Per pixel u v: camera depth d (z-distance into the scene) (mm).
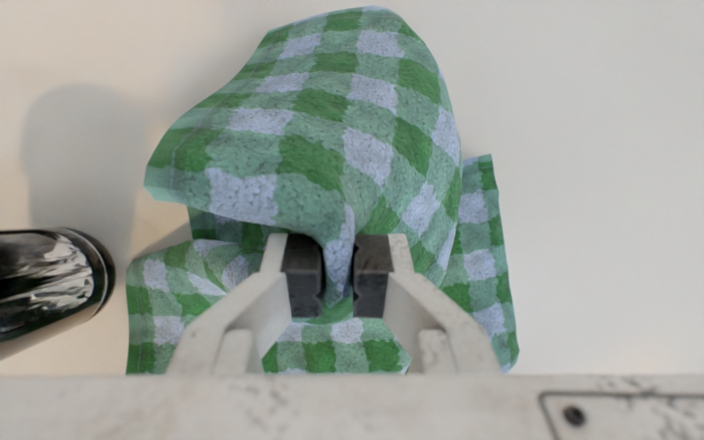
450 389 50
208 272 155
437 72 142
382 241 90
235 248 150
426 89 133
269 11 199
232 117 101
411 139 119
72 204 192
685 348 238
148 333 193
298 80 127
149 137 195
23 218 190
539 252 224
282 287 81
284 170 84
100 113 192
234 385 50
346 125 108
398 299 80
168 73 195
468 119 215
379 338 178
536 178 221
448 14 211
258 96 118
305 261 84
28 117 188
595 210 227
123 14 191
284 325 88
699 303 238
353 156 99
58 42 188
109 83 192
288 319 89
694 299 238
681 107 231
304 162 87
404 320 81
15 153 188
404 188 114
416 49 144
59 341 194
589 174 225
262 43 163
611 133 226
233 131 94
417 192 120
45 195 190
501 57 216
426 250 136
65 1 188
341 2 204
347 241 84
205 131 93
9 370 192
